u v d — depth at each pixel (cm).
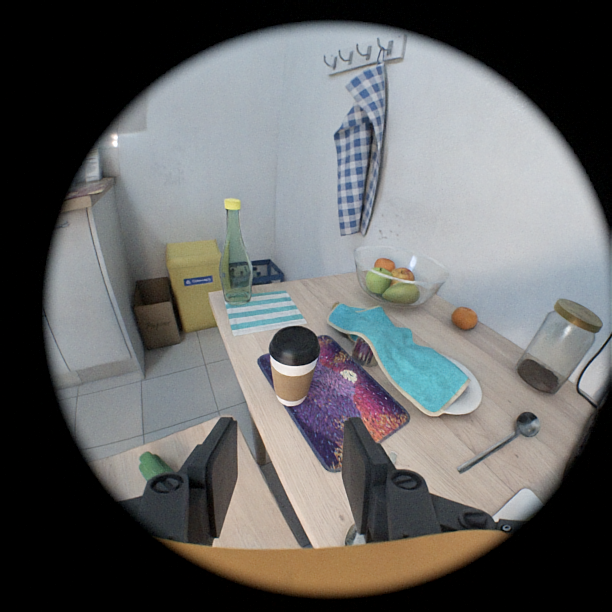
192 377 127.0
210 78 112.3
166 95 105.9
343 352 46.9
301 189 135.4
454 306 69.9
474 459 31.1
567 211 44.2
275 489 88.6
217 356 142.4
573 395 43.9
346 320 50.1
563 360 49.8
